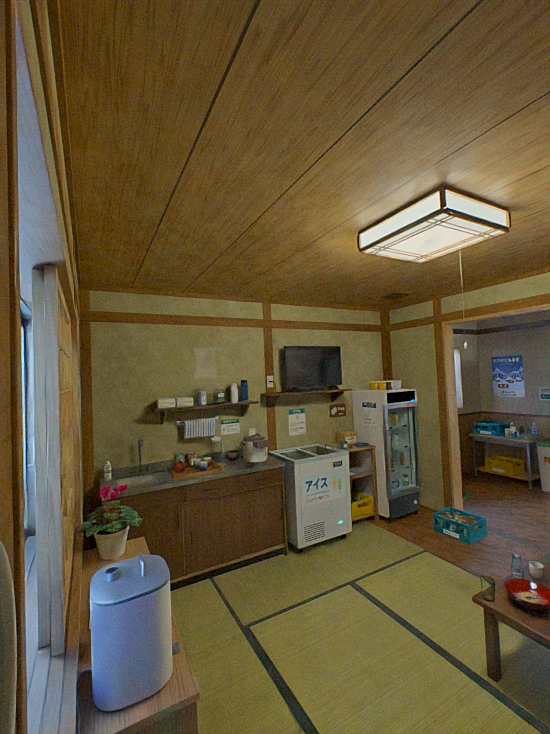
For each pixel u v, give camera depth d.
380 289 3.333
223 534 2.749
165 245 2.026
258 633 2.110
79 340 2.660
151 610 0.859
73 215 1.540
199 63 0.867
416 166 1.343
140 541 1.687
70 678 0.837
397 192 1.533
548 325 4.492
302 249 2.182
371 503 3.612
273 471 2.981
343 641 2.019
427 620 2.161
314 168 1.329
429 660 1.863
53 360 0.936
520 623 1.579
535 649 1.906
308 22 0.777
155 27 0.774
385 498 3.574
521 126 1.143
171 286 2.917
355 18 0.773
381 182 1.447
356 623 2.160
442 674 1.774
